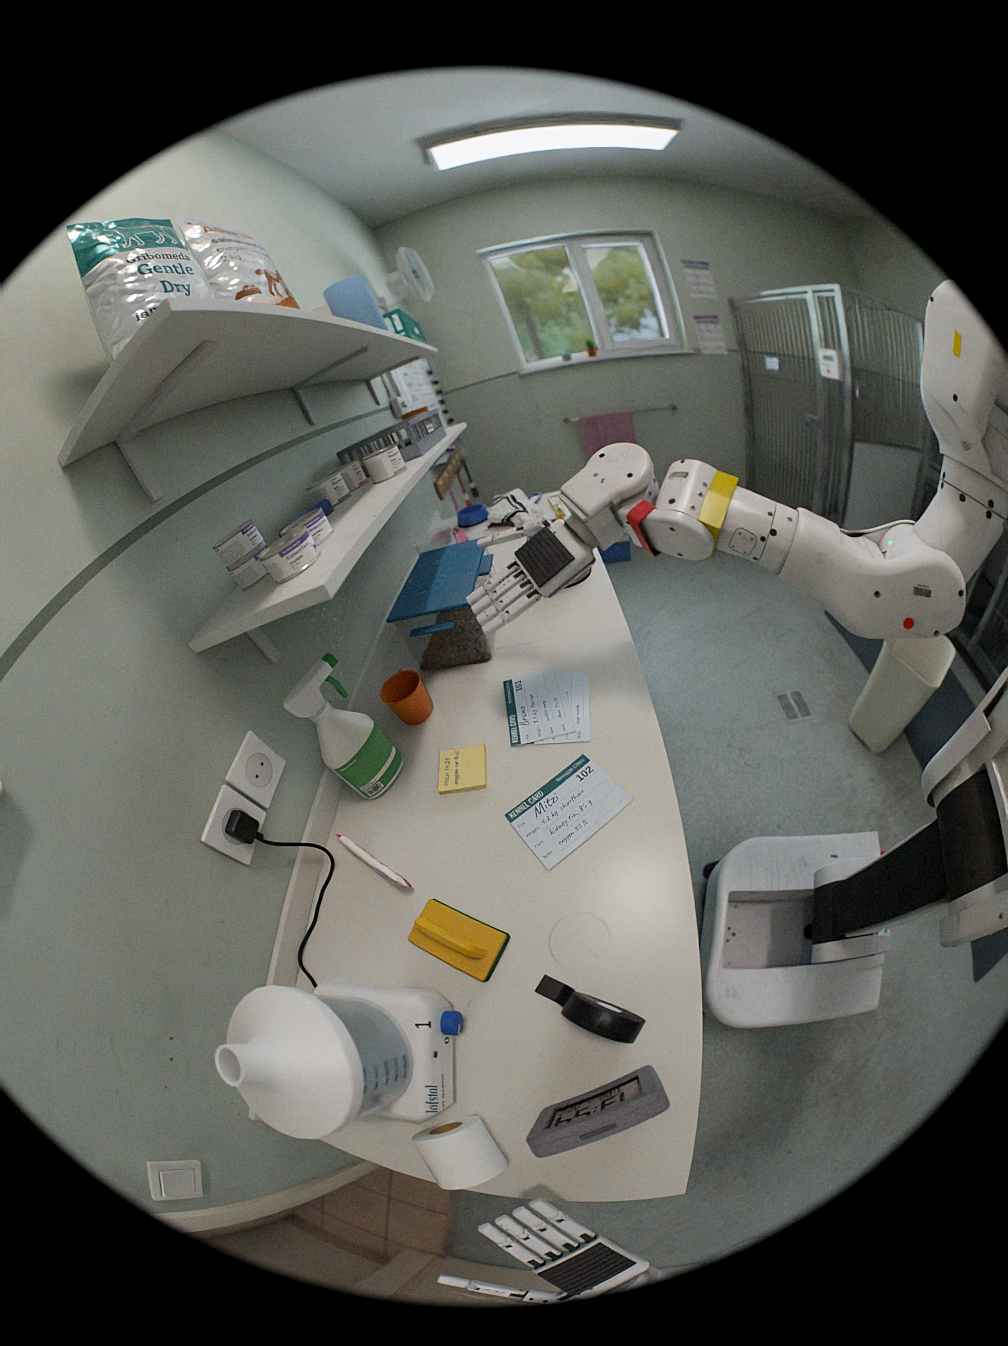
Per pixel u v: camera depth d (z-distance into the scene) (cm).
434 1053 24.2
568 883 40.2
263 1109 12.3
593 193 68.1
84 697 23.0
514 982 33.4
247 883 38.8
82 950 14.5
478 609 48.4
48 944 11.1
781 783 108.7
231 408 41.9
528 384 189.0
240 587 44.4
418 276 96.3
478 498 236.1
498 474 241.9
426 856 48.6
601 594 76.2
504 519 113.9
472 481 200.6
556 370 179.1
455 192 74.3
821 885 42.2
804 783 104.0
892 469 86.7
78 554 21.8
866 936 28.3
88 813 21.1
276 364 37.2
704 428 189.6
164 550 33.6
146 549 30.9
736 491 28.7
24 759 15.2
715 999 51.0
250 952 34.8
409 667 79.8
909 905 17.4
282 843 44.0
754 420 172.9
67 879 16.4
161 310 9.7
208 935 30.1
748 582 186.1
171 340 13.9
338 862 51.7
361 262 86.2
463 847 48.0
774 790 108.4
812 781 102.7
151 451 29.2
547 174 58.0
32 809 14.9
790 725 121.4
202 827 34.9
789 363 128.0
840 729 108.8
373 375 89.5
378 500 48.2
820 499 132.6
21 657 15.8
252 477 48.8
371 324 54.0
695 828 113.1
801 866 62.2
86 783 21.7
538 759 54.1
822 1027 44.0
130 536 28.4
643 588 212.8
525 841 45.7
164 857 28.6
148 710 30.9
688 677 158.2
